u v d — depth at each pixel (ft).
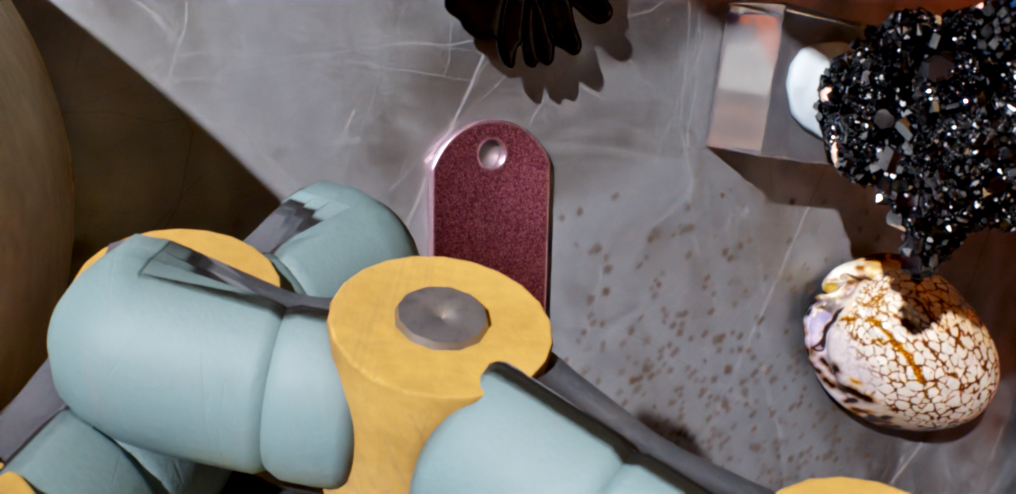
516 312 0.203
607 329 0.720
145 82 0.552
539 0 0.605
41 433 0.191
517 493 0.172
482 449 0.176
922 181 0.549
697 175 0.725
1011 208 0.515
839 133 0.640
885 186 0.582
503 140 0.646
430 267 0.211
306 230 0.267
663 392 0.753
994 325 0.908
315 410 0.188
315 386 0.188
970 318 0.758
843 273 0.780
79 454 0.191
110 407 0.191
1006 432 0.953
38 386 0.213
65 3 0.525
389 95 0.615
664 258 0.728
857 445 0.859
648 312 0.732
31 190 0.376
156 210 0.570
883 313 0.742
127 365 0.189
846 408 0.799
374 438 0.188
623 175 0.698
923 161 0.549
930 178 0.542
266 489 0.245
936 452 0.910
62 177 0.456
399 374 0.182
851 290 0.761
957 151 0.523
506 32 0.601
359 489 0.198
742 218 0.751
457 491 0.177
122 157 0.556
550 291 0.693
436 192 0.634
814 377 0.818
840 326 0.762
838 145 0.619
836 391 0.786
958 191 0.521
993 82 0.530
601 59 0.672
